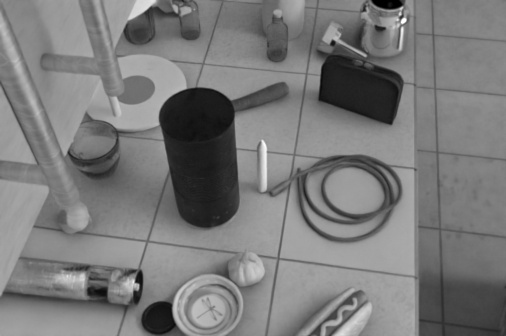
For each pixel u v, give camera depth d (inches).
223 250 35.62
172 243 35.99
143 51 46.83
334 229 36.33
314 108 42.62
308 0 50.36
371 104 40.77
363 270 34.64
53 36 12.98
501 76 95.46
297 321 32.74
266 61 45.79
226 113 33.34
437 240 77.10
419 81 95.19
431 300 71.98
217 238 36.13
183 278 34.52
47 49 12.78
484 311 70.95
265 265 34.92
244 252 33.22
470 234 77.54
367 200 37.60
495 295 72.19
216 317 32.62
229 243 35.89
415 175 38.85
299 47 46.70
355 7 49.64
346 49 45.36
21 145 12.14
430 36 101.86
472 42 100.67
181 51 46.73
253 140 40.89
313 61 45.67
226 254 35.43
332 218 36.54
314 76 44.65
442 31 102.60
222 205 35.06
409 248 35.40
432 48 99.96
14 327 32.90
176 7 48.67
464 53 99.02
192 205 34.73
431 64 97.56
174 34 48.02
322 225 36.53
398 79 38.97
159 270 34.87
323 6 49.82
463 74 95.94
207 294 33.47
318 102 42.98
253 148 40.45
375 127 41.37
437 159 85.32
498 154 85.63
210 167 32.09
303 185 38.27
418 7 106.81
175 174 33.33
